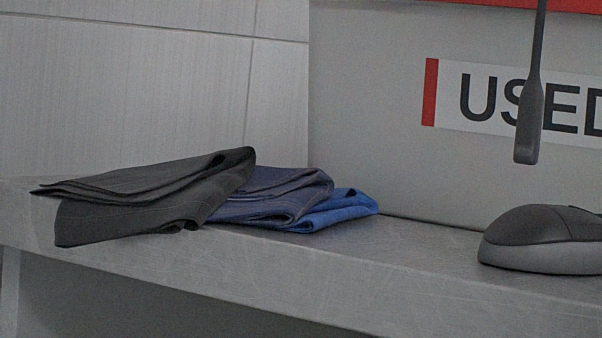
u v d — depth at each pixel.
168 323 1.028
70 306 0.931
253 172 0.846
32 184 0.854
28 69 0.916
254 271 0.717
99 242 0.784
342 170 0.889
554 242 0.678
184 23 1.053
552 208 0.697
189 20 1.058
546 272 0.676
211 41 1.085
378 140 0.870
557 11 0.774
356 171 0.882
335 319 0.687
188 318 1.049
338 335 1.248
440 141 0.842
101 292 0.957
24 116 0.920
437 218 0.849
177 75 1.055
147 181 0.802
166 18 1.034
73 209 0.779
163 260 0.755
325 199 0.851
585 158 0.784
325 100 0.892
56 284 0.916
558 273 0.677
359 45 0.872
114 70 0.992
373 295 0.673
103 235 0.751
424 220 0.856
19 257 0.883
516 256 0.678
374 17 0.863
